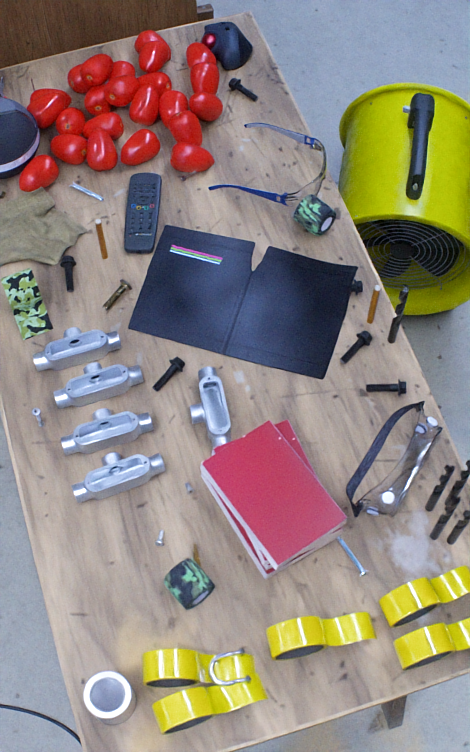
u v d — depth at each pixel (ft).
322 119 8.505
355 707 3.991
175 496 4.446
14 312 4.853
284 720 3.971
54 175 5.201
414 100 6.644
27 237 5.114
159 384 4.667
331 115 8.528
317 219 4.970
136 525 4.383
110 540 4.352
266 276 4.979
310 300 4.903
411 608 3.948
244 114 5.517
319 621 3.989
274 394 4.680
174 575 4.109
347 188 6.863
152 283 4.968
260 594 4.228
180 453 4.545
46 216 5.184
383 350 4.783
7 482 6.947
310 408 4.643
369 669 4.065
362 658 4.088
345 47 8.941
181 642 4.134
